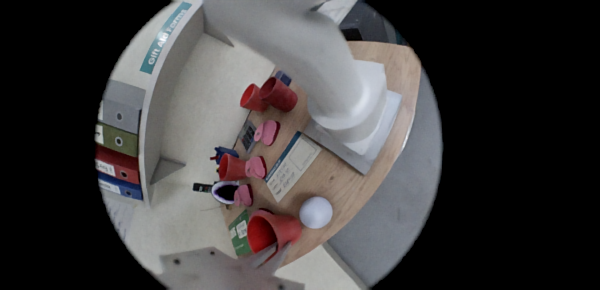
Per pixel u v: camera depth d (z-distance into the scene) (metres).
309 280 0.355
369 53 0.173
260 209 0.342
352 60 0.080
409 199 0.350
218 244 0.405
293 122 0.339
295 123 0.332
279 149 0.357
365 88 0.115
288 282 0.060
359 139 0.164
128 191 0.211
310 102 0.192
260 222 0.246
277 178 0.331
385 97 0.118
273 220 0.196
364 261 0.404
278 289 0.052
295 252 0.215
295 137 0.318
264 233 0.246
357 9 0.152
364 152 0.161
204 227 0.447
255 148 0.460
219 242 0.418
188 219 0.431
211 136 0.559
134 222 0.217
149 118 0.219
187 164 0.557
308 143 0.281
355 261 0.453
